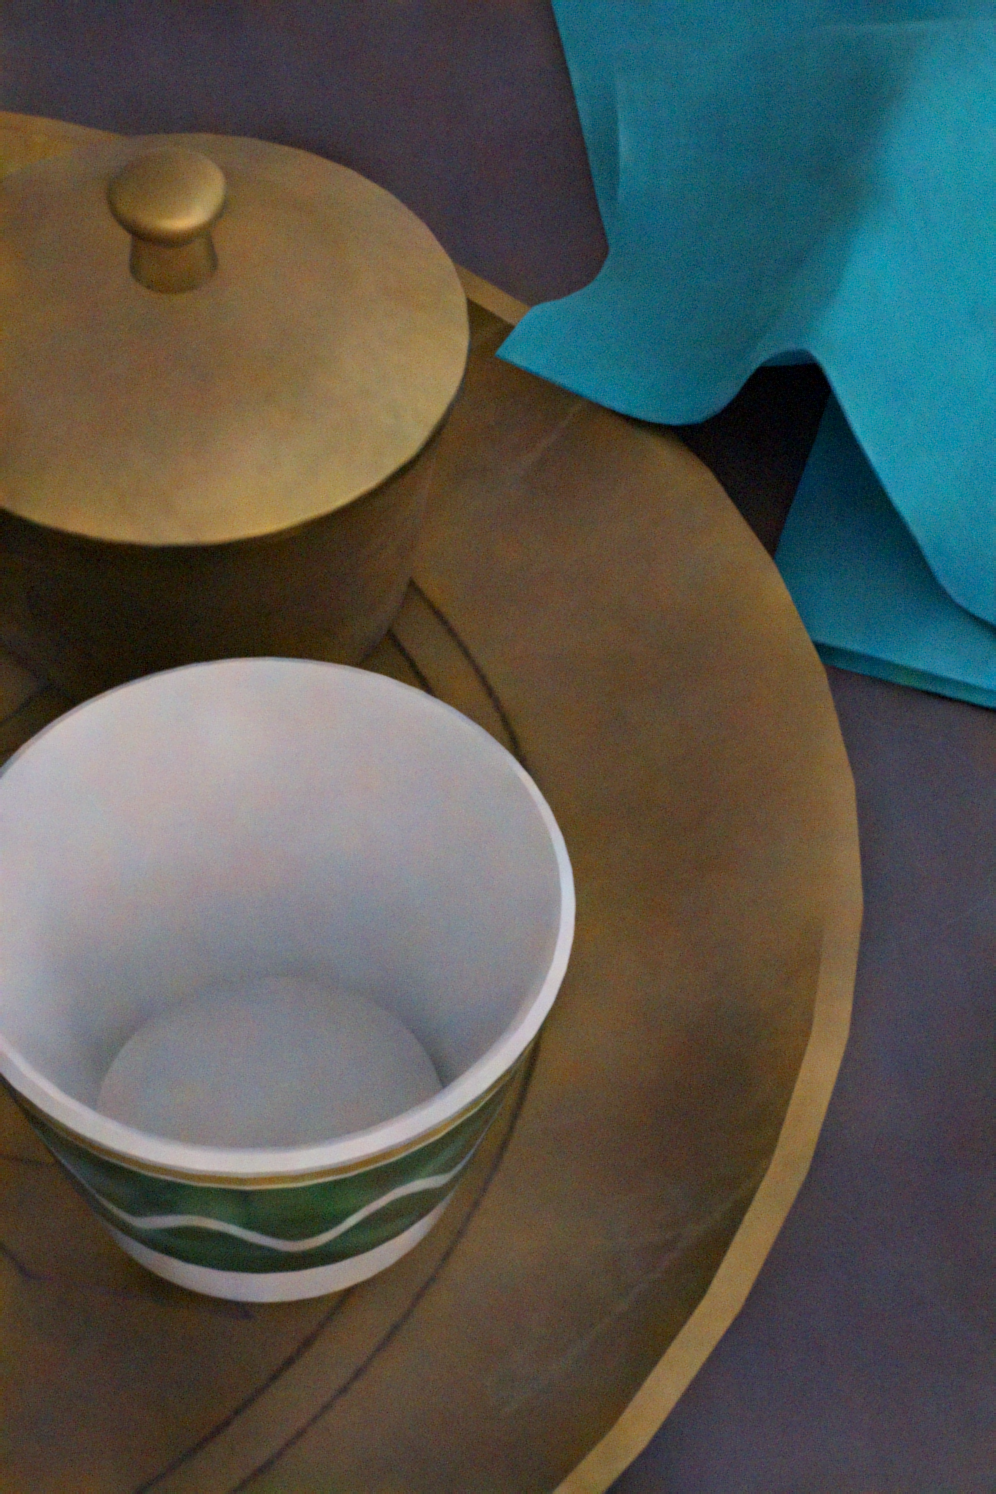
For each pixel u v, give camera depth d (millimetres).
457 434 414
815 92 441
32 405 354
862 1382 343
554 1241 348
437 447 375
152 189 349
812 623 402
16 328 358
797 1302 348
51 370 355
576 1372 330
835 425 423
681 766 383
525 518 407
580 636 399
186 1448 332
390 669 397
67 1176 327
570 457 406
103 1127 299
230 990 360
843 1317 347
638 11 477
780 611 384
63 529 350
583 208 453
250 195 372
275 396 354
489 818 330
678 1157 348
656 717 388
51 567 360
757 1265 330
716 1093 351
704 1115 350
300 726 338
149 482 350
